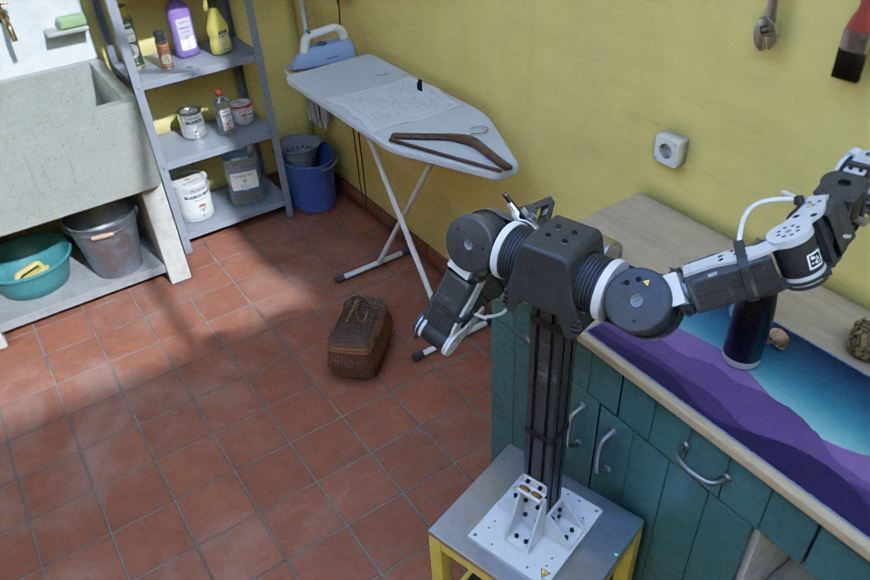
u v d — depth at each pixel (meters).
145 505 2.281
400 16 2.681
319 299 3.075
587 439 1.689
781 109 1.547
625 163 2.000
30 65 2.946
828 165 1.507
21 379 2.774
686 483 1.440
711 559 1.467
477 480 1.715
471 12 2.316
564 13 1.974
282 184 3.502
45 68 2.982
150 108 3.311
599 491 1.735
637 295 1.085
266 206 3.518
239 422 2.540
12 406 2.661
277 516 2.223
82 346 2.910
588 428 1.667
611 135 2.003
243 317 3.005
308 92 2.609
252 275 3.239
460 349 2.781
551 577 1.499
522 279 1.176
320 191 3.561
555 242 1.131
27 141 2.538
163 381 2.724
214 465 2.394
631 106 1.901
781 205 1.638
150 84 2.927
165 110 3.354
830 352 1.444
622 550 1.551
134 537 2.190
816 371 1.403
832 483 1.199
